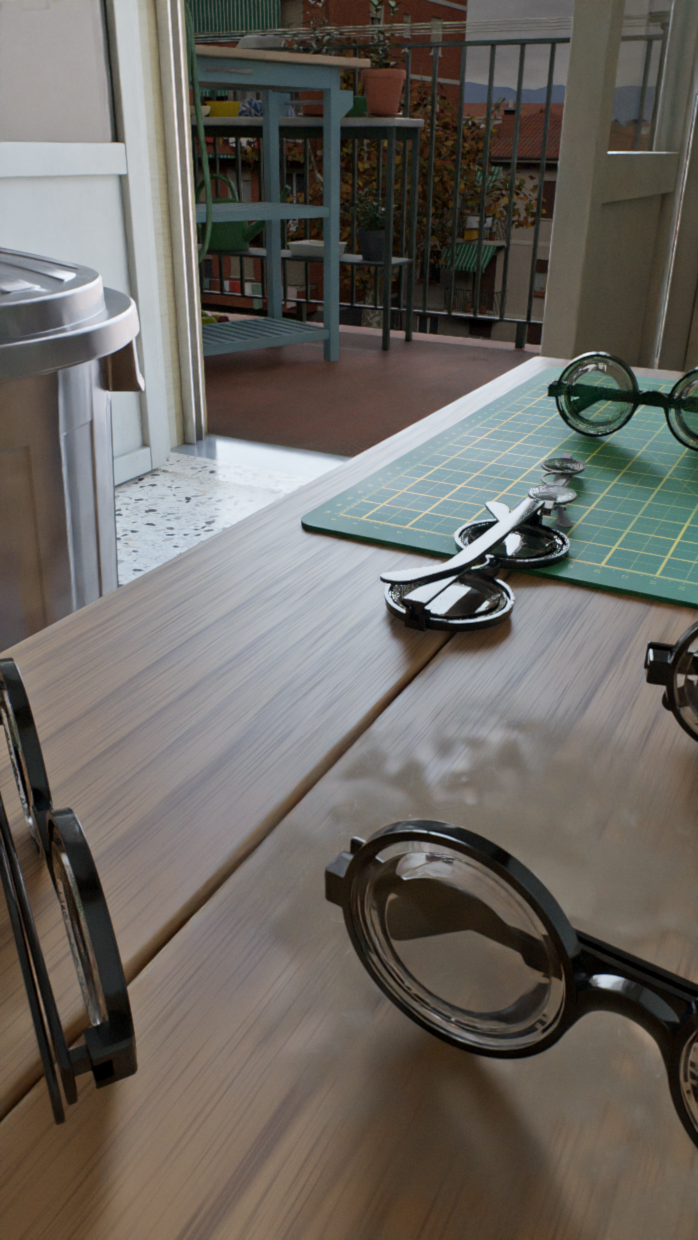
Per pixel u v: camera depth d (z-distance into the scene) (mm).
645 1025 179
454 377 3120
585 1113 197
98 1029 177
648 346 1567
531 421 685
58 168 1736
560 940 182
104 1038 175
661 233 1493
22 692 242
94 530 862
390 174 3247
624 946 239
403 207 3588
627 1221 178
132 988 226
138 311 2011
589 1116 196
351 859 207
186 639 384
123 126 1859
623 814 285
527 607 415
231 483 2120
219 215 2864
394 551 470
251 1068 206
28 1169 185
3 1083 202
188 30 2149
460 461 596
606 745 320
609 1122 196
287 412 2685
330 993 225
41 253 1765
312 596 422
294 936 241
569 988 185
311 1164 187
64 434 783
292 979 229
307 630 392
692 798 294
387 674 361
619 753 316
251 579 437
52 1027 177
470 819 282
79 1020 218
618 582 433
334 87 2959
